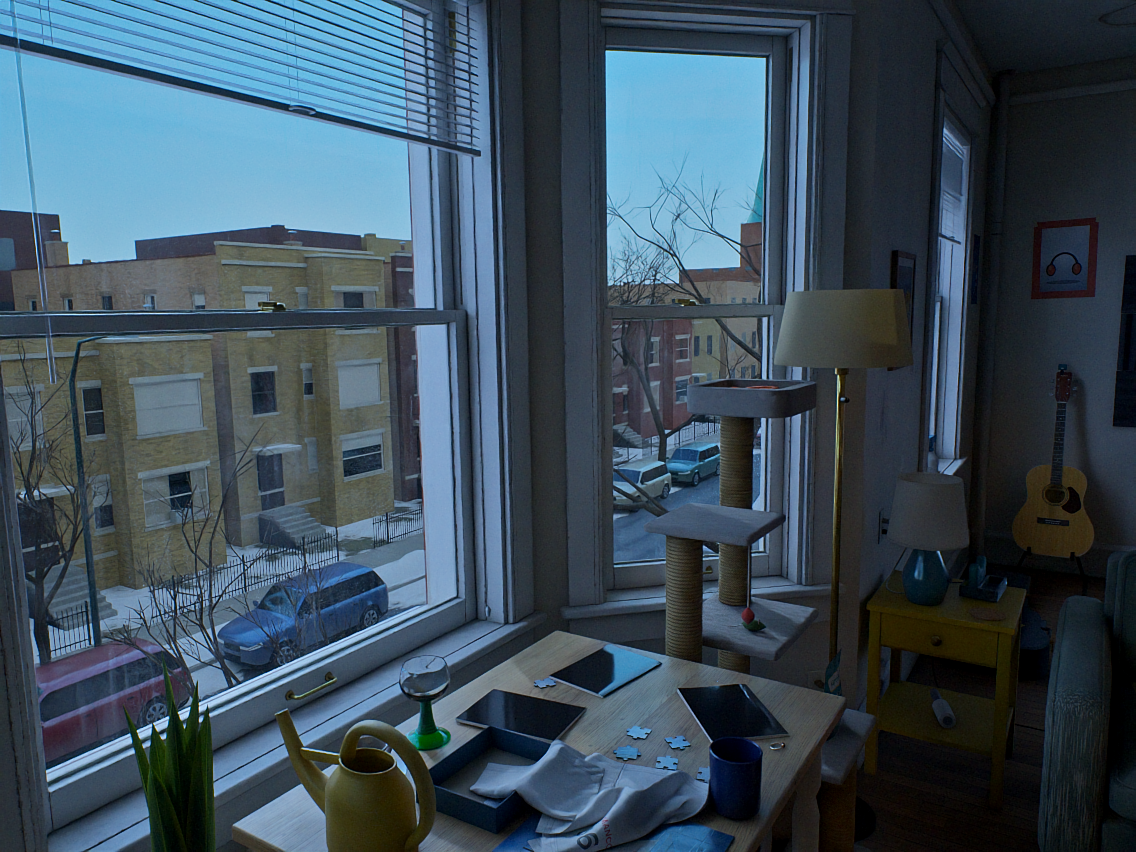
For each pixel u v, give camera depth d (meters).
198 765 0.947
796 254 2.524
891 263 2.765
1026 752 2.838
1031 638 3.447
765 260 2.619
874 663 2.664
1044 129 4.510
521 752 1.463
